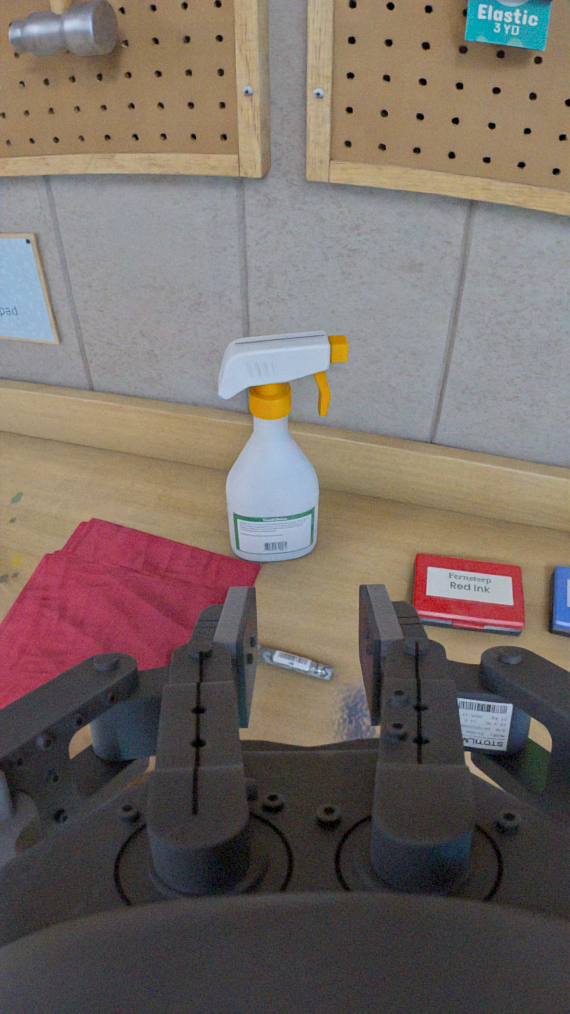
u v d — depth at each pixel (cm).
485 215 45.0
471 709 11.4
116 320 61.5
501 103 36.8
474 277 48.9
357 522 62.2
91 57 41.0
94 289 59.5
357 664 50.7
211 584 56.5
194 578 57.0
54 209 54.5
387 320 53.9
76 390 67.1
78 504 64.2
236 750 8.3
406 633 14.1
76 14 34.2
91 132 45.5
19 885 6.3
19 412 70.0
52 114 45.1
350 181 43.4
